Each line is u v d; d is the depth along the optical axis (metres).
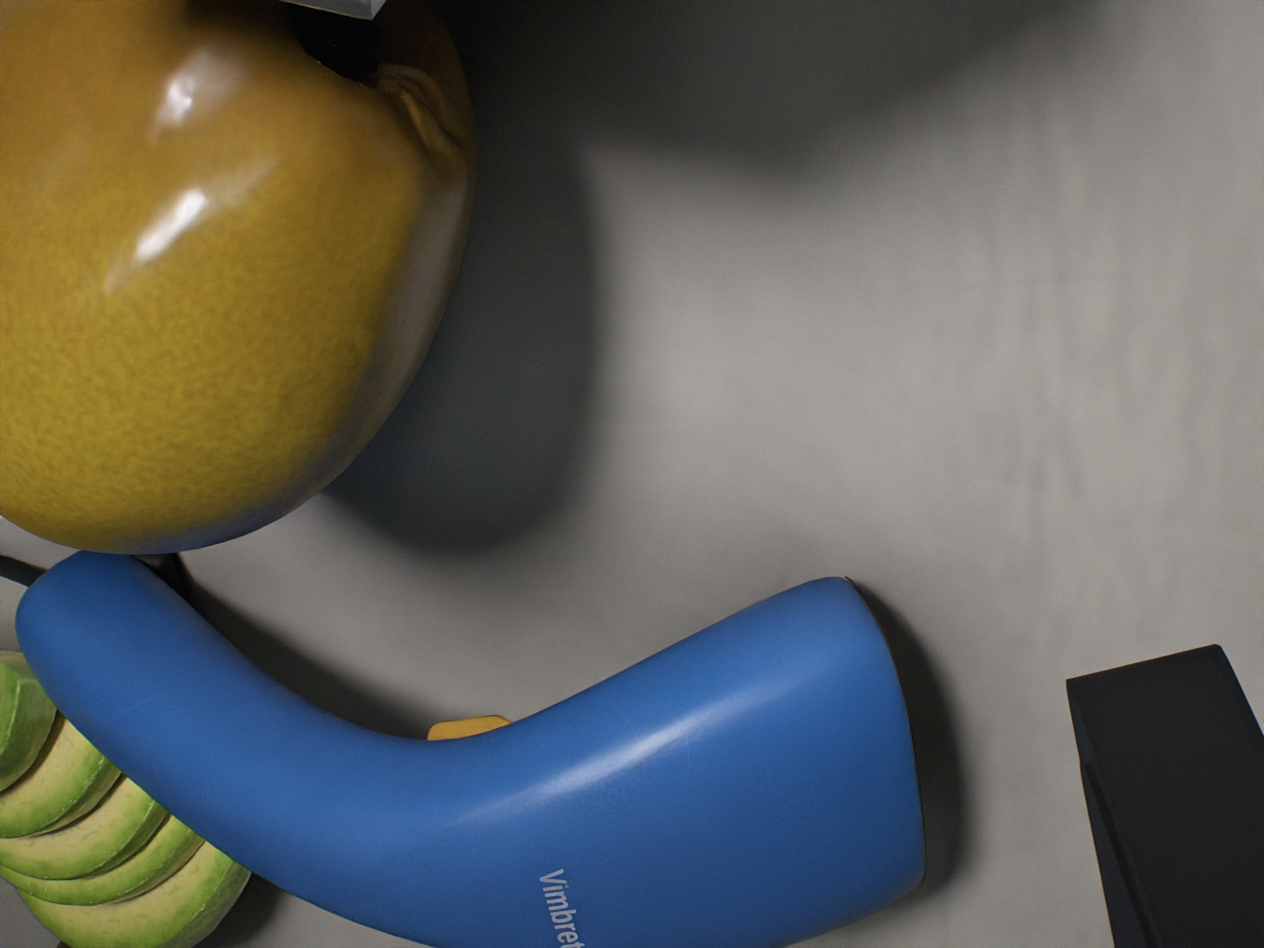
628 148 0.327
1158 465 0.335
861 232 0.323
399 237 0.283
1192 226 0.303
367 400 0.295
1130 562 0.351
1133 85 0.290
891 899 0.391
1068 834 0.404
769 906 0.375
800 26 0.302
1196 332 0.315
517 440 0.380
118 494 0.286
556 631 0.414
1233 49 0.282
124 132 0.274
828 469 0.359
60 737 0.480
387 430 0.390
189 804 0.393
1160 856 0.052
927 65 0.299
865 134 0.310
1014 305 0.323
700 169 0.325
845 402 0.348
